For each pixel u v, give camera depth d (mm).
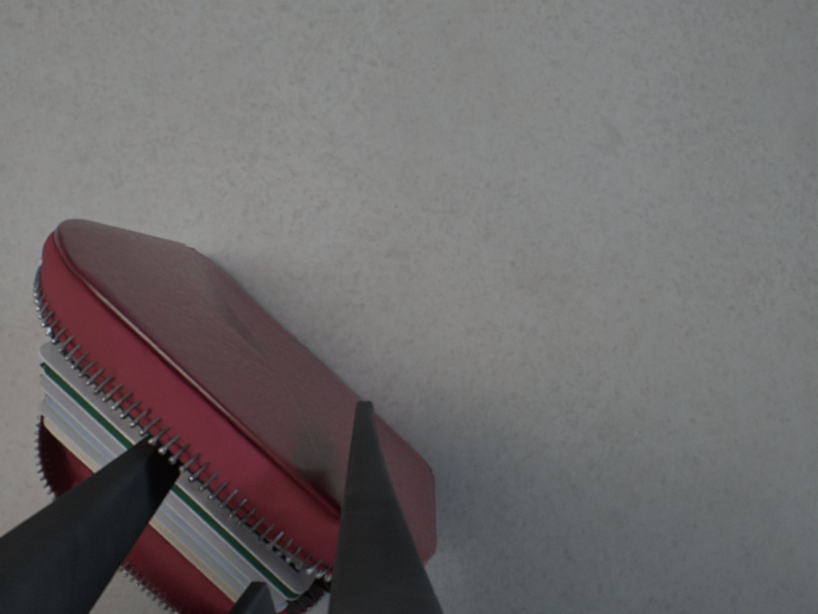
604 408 192
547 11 205
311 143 192
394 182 193
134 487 86
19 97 185
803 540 194
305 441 112
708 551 191
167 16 192
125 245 127
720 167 205
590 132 202
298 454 104
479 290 192
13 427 175
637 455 192
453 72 199
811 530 195
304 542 97
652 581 188
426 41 199
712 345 198
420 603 57
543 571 185
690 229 201
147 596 164
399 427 185
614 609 186
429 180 194
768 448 196
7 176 182
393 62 197
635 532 189
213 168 188
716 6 211
